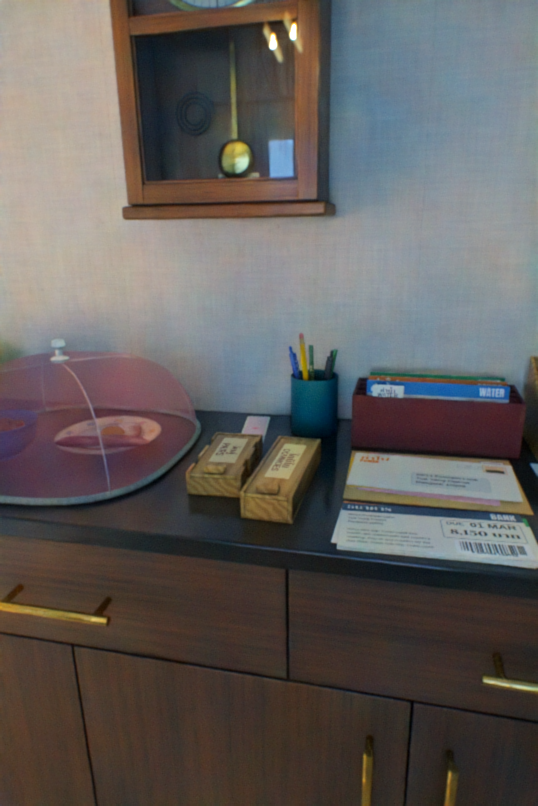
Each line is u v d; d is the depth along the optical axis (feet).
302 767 2.377
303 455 2.544
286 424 3.268
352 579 2.038
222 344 3.404
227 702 2.362
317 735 2.304
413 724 2.175
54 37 3.078
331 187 2.989
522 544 1.991
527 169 2.758
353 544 2.009
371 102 2.823
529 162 2.747
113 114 3.132
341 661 2.162
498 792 2.182
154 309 3.435
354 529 2.107
